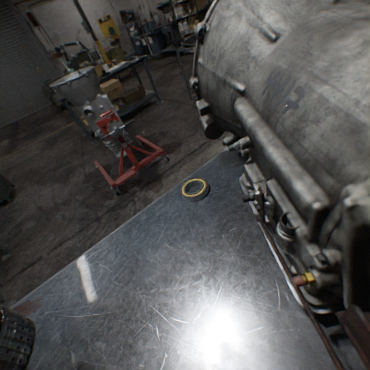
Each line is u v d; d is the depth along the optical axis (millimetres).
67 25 8305
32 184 3648
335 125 286
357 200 237
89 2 8395
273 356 399
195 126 3210
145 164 2613
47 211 2845
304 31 402
